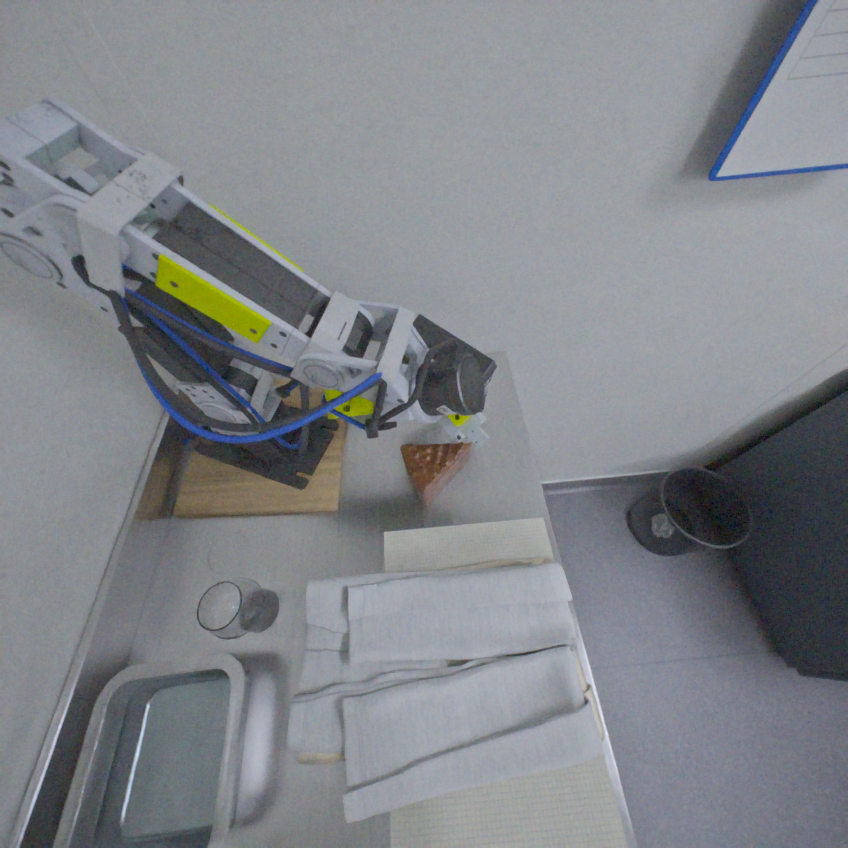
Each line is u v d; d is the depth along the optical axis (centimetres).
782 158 41.1
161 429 56.7
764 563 115.1
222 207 44.2
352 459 60.0
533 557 50.5
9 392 37.3
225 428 27.6
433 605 45.2
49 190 23.0
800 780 99.7
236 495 56.1
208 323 40.4
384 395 30.9
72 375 44.2
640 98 38.3
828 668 98.8
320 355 30.9
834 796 97.8
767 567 114.2
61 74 33.2
